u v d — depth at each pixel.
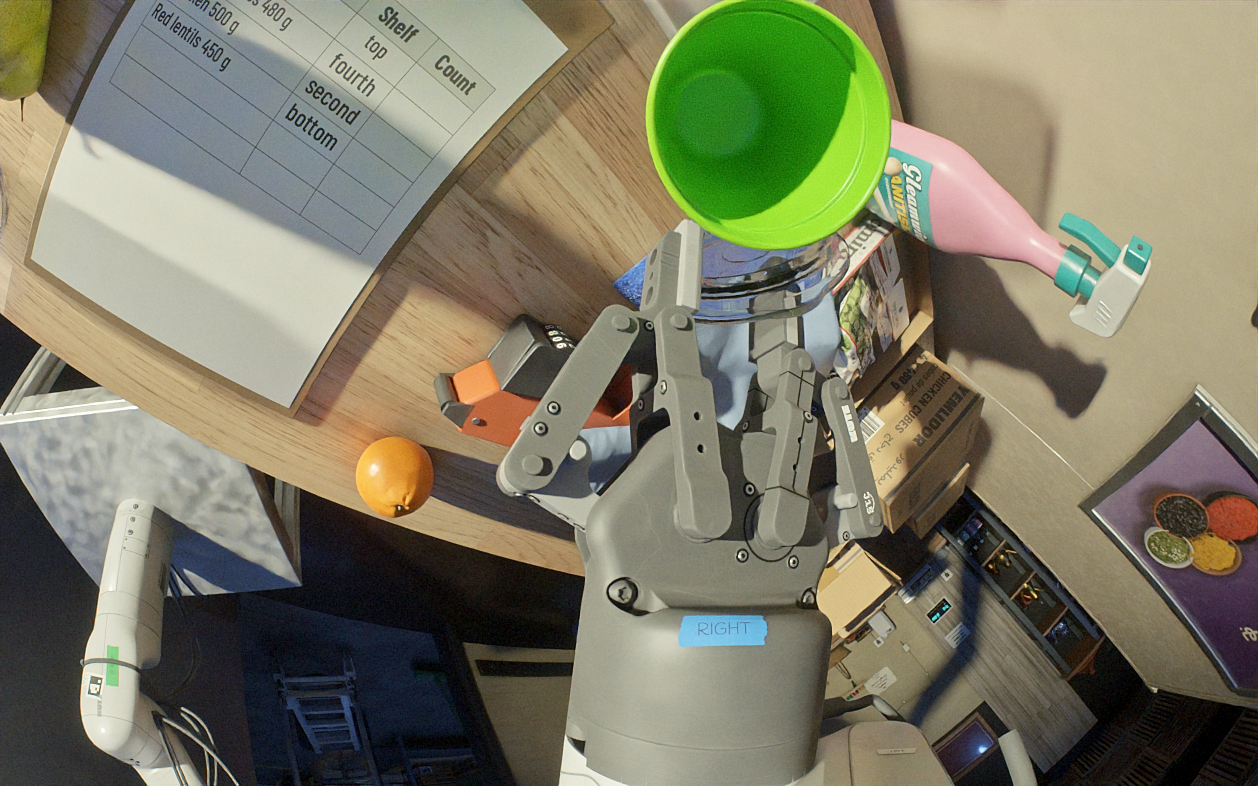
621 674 0.100
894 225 0.374
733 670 0.093
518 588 2.172
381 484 0.287
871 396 0.632
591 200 0.295
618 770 0.088
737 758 0.084
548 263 0.307
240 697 0.911
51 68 0.074
